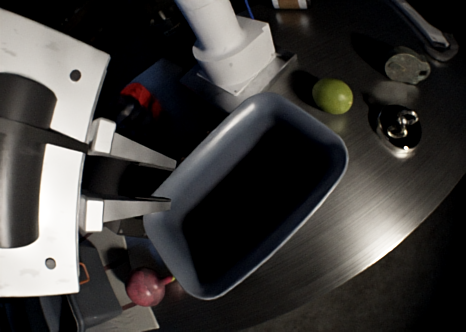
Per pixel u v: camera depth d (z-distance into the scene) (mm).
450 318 510
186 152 404
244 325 264
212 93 411
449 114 251
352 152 304
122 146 111
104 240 400
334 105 294
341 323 800
